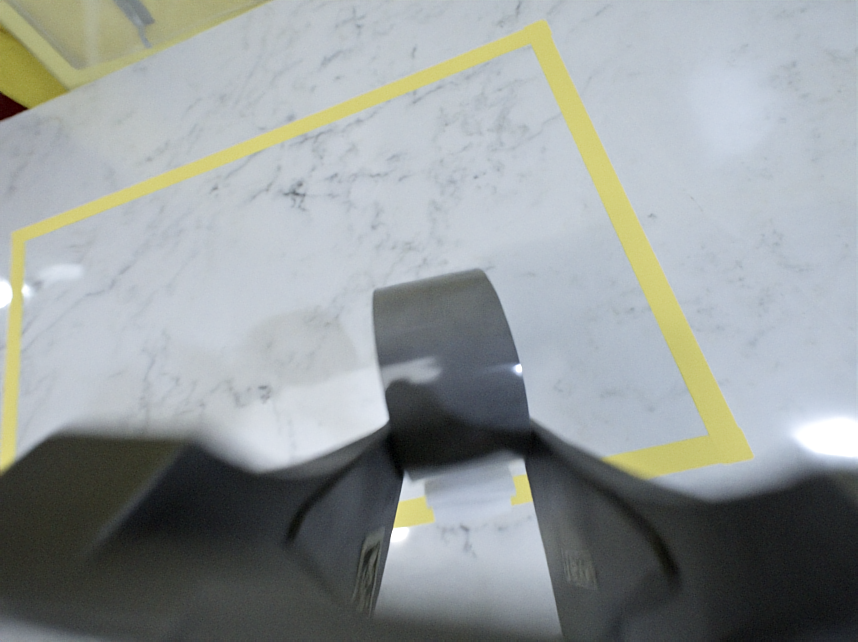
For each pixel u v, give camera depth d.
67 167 0.496
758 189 0.309
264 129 0.438
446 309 0.111
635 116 0.345
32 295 0.459
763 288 0.293
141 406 0.391
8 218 0.498
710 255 0.306
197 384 0.383
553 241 0.336
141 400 0.393
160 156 0.464
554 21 0.385
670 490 0.055
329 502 0.062
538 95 0.371
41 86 0.772
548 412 0.306
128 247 0.443
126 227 0.450
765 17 0.339
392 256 0.367
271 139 0.432
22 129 0.532
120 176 0.471
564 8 0.386
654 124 0.339
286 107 0.438
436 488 0.162
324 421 0.345
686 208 0.318
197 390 0.381
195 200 0.437
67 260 0.459
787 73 0.324
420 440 0.104
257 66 0.462
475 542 0.297
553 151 0.355
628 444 0.289
